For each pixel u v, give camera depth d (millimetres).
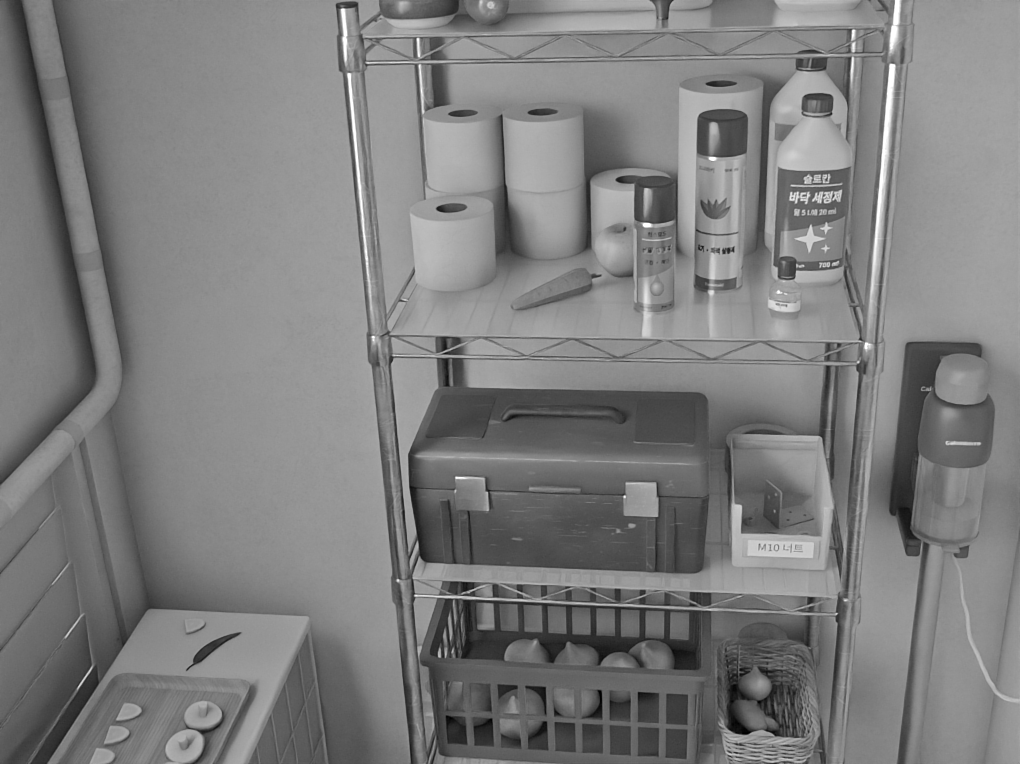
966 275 1864
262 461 2178
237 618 2185
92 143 1967
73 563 2162
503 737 1953
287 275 2018
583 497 1673
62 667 2137
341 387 2093
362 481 2168
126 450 2208
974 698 2185
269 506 2217
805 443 1831
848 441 2007
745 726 1930
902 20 1326
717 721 1870
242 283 2036
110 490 2183
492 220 1693
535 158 1718
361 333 2045
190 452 2191
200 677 2011
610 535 1696
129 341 2112
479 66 1830
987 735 2215
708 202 1595
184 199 1986
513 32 1398
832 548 1761
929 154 1795
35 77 1907
